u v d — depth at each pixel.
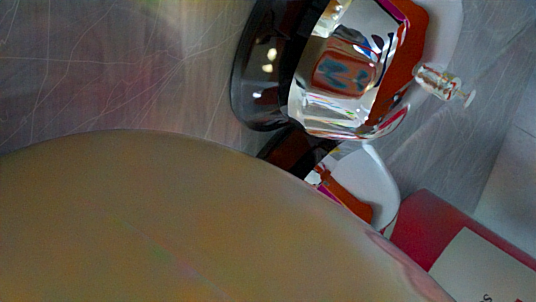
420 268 0.221
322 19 0.311
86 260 0.179
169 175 0.200
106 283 0.176
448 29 0.327
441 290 0.216
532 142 0.703
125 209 0.188
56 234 0.183
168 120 0.308
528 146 0.707
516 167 0.723
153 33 0.275
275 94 0.330
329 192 0.377
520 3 0.552
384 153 0.501
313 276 0.188
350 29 0.311
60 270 0.177
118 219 0.186
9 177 0.197
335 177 0.379
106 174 0.197
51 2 0.234
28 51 0.236
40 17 0.233
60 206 0.188
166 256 0.181
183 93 0.306
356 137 0.336
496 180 0.740
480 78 0.572
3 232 0.184
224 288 0.179
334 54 0.313
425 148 0.556
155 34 0.276
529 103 0.688
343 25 0.311
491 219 0.763
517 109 0.696
